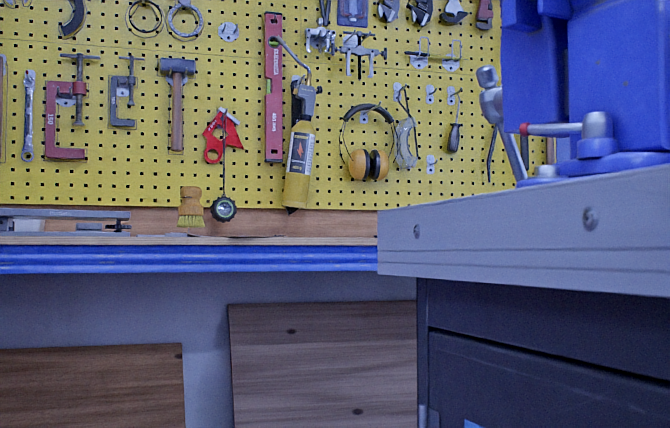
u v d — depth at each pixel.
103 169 2.089
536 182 0.541
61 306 2.132
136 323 2.190
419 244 0.571
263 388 2.179
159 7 2.161
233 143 2.184
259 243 1.678
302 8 2.290
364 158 2.234
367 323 2.361
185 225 1.929
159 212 2.147
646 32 0.540
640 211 0.333
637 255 0.334
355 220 2.322
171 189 2.142
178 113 2.119
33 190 2.032
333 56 2.311
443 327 0.596
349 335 2.326
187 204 1.942
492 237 0.462
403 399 2.283
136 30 2.138
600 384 0.404
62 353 2.108
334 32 2.269
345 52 2.239
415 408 2.281
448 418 0.587
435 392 0.610
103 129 2.095
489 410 0.524
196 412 2.227
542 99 0.648
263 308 2.287
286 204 2.159
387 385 2.288
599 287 0.360
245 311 2.267
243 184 2.205
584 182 0.373
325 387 2.232
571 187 0.383
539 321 0.463
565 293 0.437
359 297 2.400
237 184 2.200
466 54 2.449
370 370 2.294
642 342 0.373
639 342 0.375
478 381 0.540
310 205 2.263
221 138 2.212
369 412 2.235
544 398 0.458
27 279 2.109
